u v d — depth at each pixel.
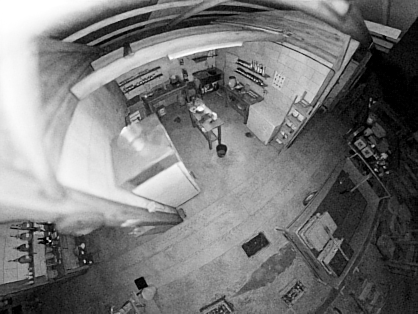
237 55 2.932
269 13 1.471
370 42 0.954
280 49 1.876
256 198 2.782
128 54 0.751
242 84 3.554
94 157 0.824
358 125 2.707
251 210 2.655
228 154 3.330
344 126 4.047
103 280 1.626
